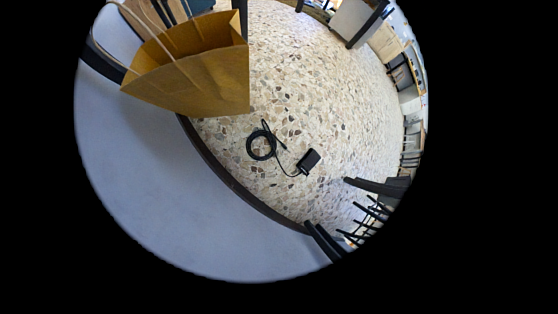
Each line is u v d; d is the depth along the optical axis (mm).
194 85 134
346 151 354
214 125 398
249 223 149
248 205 236
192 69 101
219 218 118
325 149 366
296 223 236
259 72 473
